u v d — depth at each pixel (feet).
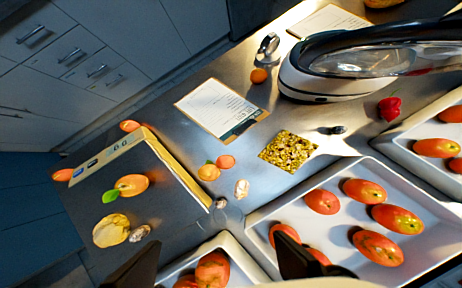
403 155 0.720
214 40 4.174
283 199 0.783
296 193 0.758
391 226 0.645
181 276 0.858
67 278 3.535
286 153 0.900
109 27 2.652
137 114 1.195
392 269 0.642
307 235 0.795
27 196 3.143
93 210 0.835
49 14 2.148
